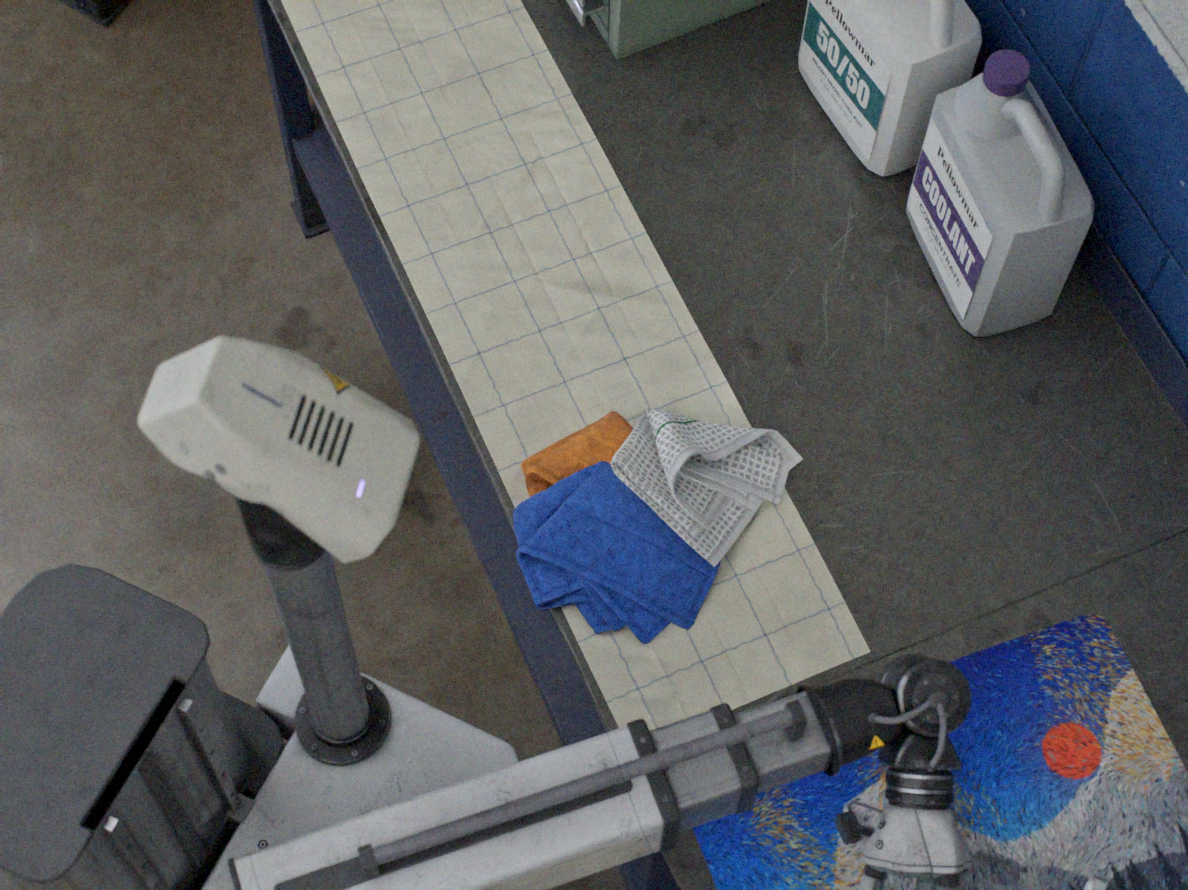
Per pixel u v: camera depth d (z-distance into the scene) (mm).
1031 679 1980
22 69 3351
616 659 1981
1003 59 1979
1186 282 2018
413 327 2853
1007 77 1969
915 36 2075
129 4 3418
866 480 2077
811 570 2029
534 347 2141
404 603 2929
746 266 2193
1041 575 2032
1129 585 2029
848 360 2142
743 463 2060
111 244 3200
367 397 1386
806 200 2234
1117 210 2096
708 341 2149
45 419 3055
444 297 2167
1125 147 2034
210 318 3141
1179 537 2055
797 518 2055
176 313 3144
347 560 1385
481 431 2093
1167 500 2074
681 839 1901
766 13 2352
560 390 2117
